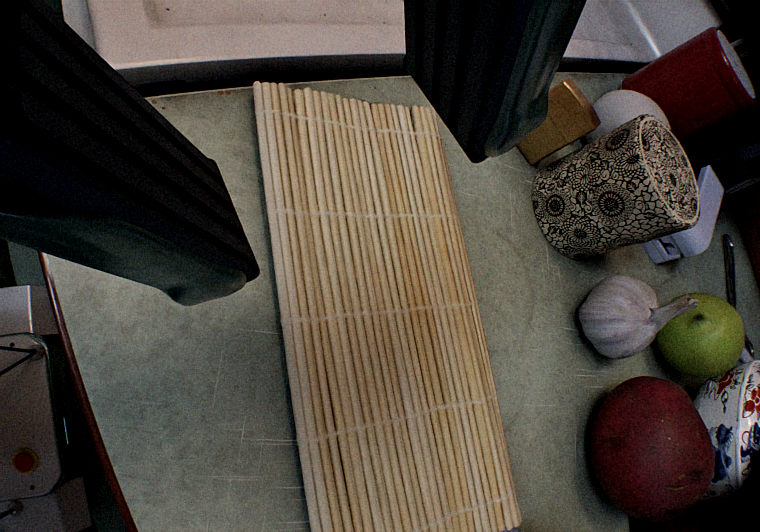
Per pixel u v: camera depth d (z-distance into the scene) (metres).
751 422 0.224
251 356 0.172
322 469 0.163
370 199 0.210
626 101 0.281
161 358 0.157
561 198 0.255
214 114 0.193
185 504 0.146
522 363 0.236
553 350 0.250
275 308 0.182
